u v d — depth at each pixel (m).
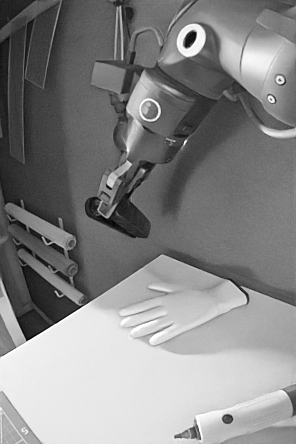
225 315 0.438
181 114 0.235
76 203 0.906
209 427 0.224
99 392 0.306
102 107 0.664
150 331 0.402
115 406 0.287
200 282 0.529
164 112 0.234
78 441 0.239
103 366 0.346
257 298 0.473
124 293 0.502
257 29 0.137
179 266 0.585
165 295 0.477
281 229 0.467
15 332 0.740
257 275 0.535
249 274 0.548
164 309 0.443
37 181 1.060
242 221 0.518
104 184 0.317
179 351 0.371
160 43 0.247
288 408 0.229
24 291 1.734
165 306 0.449
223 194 0.527
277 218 0.465
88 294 1.098
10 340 1.518
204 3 0.177
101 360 0.356
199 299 0.452
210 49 0.183
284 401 0.235
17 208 1.205
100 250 0.906
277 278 0.504
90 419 0.268
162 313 0.436
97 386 0.315
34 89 0.855
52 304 1.493
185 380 0.323
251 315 0.433
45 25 0.642
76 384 0.316
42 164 0.983
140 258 0.776
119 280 0.894
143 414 0.277
